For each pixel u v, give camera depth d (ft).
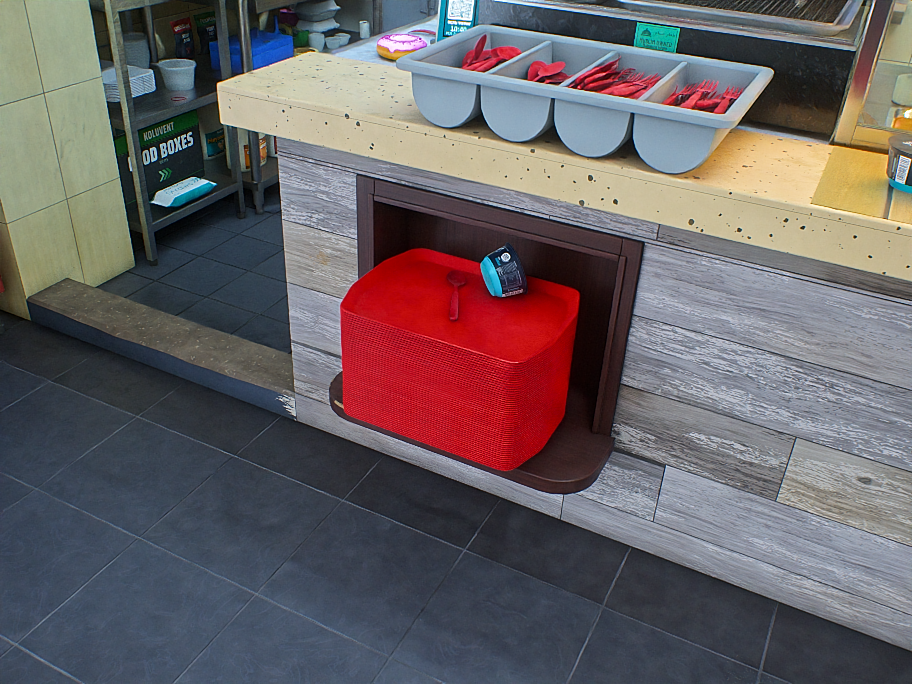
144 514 5.900
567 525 5.976
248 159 10.157
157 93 8.945
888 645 5.215
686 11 4.792
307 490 6.170
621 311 4.985
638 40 4.846
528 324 5.084
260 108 4.966
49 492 6.046
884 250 3.739
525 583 5.515
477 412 4.914
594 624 5.264
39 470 6.235
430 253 5.737
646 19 4.782
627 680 4.931
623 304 4.957
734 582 5.561
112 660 4.905
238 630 5.116
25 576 5.398
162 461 6.373
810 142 4.549
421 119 4.612
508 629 5.202
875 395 4.541
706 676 4.975
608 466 5.598
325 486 6.214
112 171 8.322
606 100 3.956
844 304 4.393
